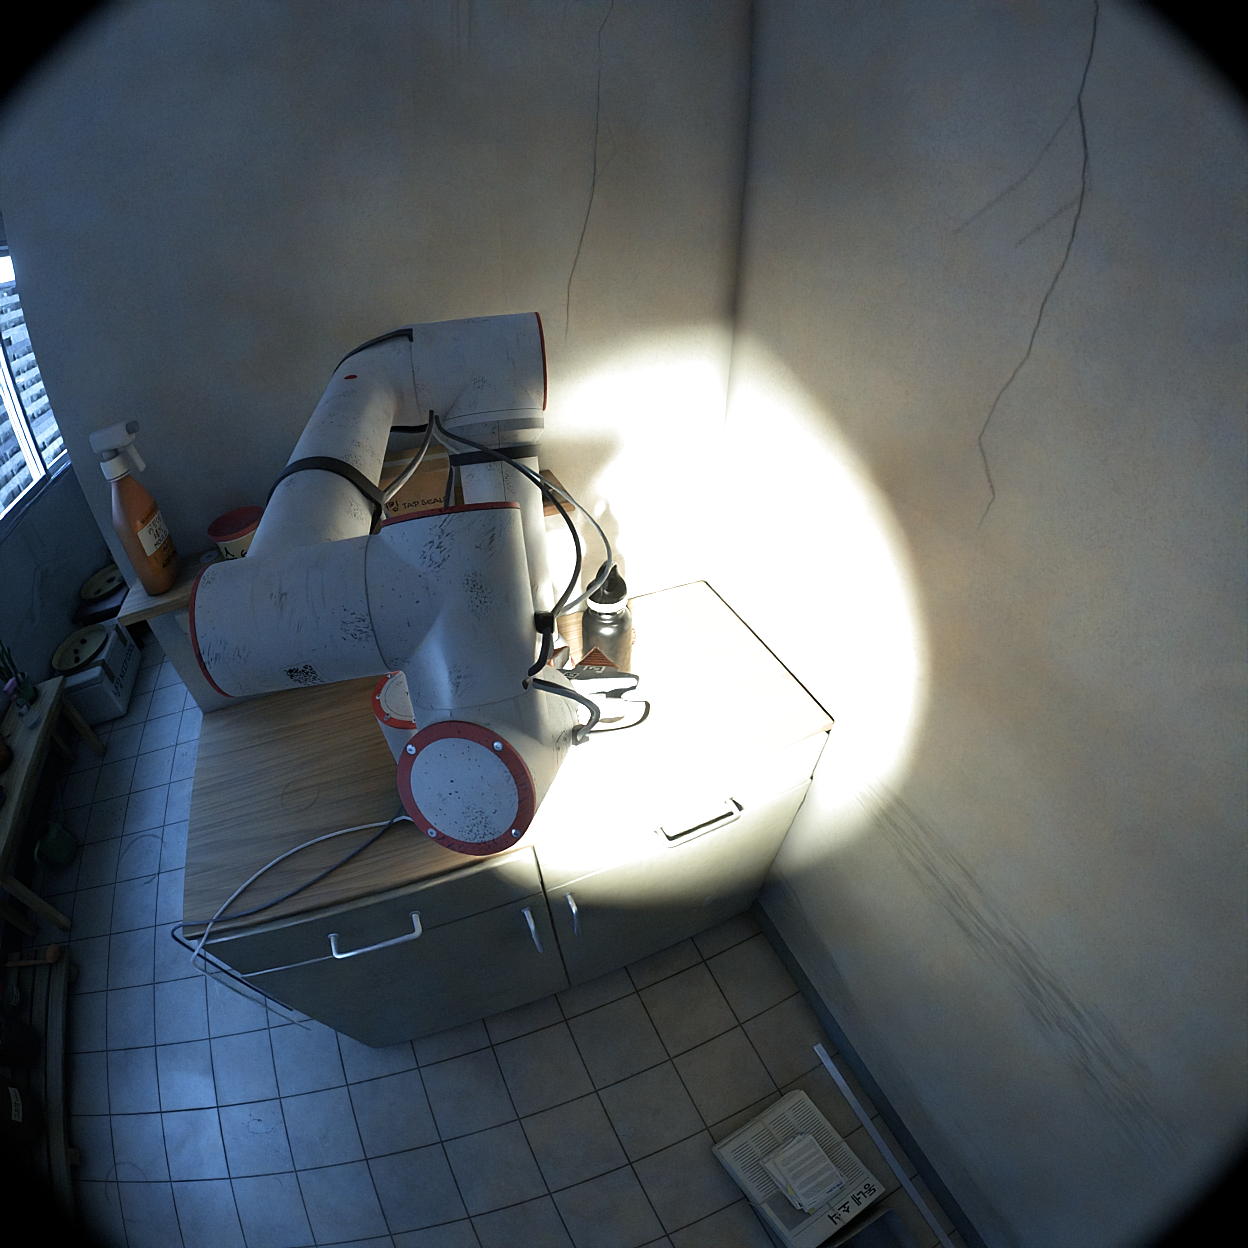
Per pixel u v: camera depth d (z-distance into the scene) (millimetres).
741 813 932
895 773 796
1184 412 311
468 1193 845
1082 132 279
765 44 542
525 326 538
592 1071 1105
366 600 259
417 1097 1017
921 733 728
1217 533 311
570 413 863
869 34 405
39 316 411
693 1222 810
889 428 648
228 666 249
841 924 1020
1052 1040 529
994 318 459
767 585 1010
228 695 267
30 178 299
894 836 824
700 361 896
